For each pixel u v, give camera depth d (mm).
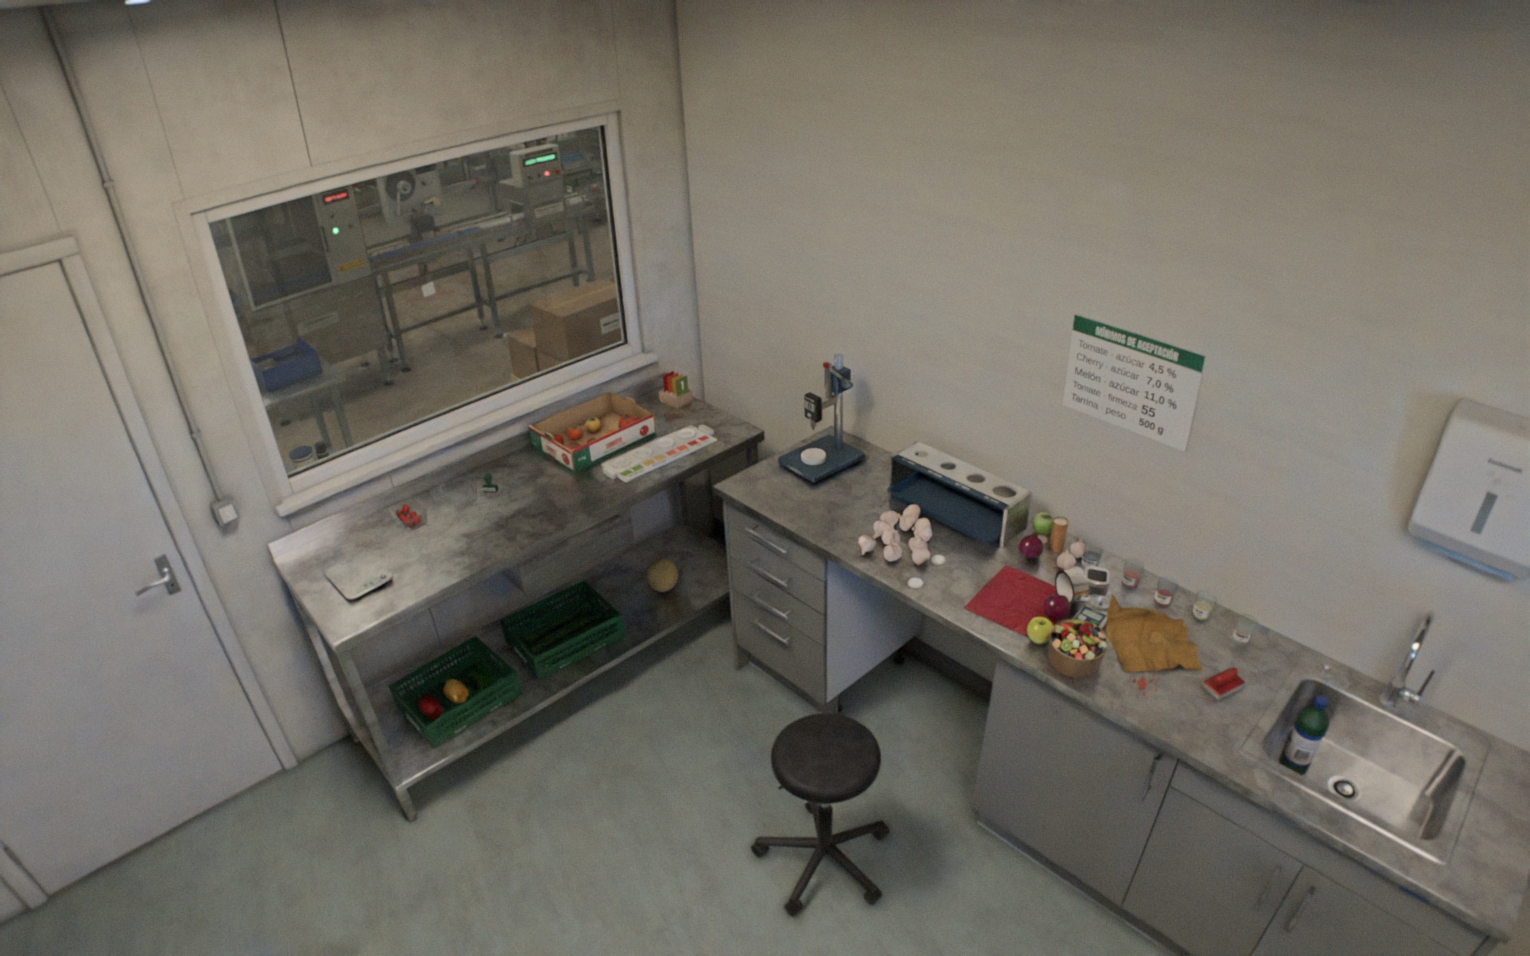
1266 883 2085
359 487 3145
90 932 2687
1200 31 1965
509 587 3800
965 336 2920
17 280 2165
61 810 2735
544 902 2830
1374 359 1962
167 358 2502
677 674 3741
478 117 2934
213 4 2244
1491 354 1756
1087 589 2542
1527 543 1727
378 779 3284
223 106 2368
